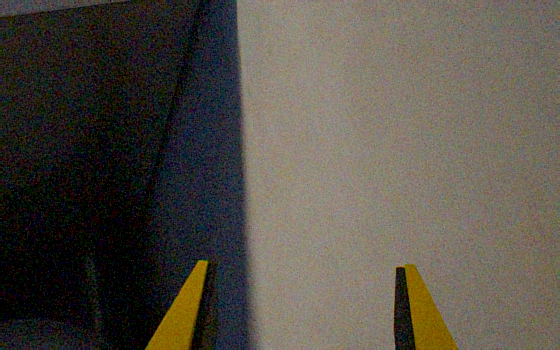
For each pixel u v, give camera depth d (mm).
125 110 599
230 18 471
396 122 278
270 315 466
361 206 317
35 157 640
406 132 272
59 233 854
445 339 187
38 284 1045
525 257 214
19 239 837
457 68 236
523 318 219
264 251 461
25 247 871
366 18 292
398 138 278
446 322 261
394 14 270
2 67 493
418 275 209
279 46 391
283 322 442
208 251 614
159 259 871
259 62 426
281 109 400
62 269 1003
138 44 509
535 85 201
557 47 191
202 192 609
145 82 563
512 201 217
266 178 440
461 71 234
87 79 536
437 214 258
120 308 1230
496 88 218
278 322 451
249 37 438
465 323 249
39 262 944
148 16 480
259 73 428
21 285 1027
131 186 768
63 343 853
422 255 272
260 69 426
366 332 328
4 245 844
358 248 325
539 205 205
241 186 494
